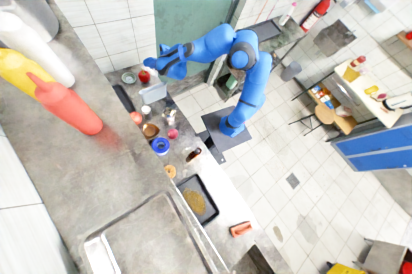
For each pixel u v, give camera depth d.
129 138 0.462
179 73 0.831
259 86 0.723
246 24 1.598
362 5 1.950
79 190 0.391
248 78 0.717
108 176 0.416
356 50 2.153
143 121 1.040
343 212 2.263
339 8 2.096
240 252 0.935
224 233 0.946
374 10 1.853
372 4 1.840
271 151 2.290
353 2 1.990
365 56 2.035
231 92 2.114
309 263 1.903
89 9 0.753
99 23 0.822
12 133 0.396
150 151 0.465
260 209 1.961
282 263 0.978
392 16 1.836
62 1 0.684
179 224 0.420
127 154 0.446
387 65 2.019
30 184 0.371
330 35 2.207
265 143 2.308
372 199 2.474
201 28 1.415
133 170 0.437
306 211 2.118
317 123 2.724
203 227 0.890
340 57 2.306
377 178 2.621
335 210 2.240
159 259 0.385
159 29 1.171
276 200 2.057
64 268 0.327
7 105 0.413
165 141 0.954
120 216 0.359
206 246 0.423
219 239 0.928
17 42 0.325
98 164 0.420
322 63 2.502
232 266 0.901
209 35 0.639
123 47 1.008
